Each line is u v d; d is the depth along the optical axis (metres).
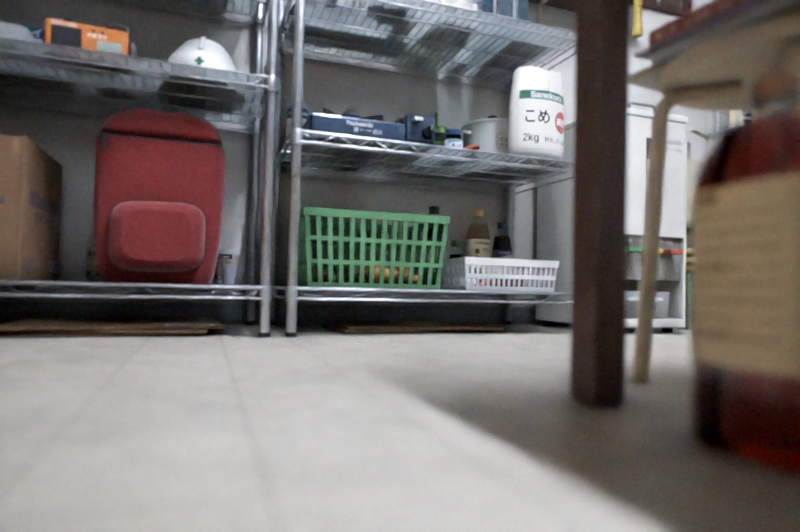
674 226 1.703
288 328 1.308
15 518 0.293
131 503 0.316
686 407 0.616
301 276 1.464
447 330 1.535
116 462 0.387
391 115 1.863
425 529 0.292
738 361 0.429
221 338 1.246
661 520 0.310
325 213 1.384
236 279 1.688
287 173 1.744
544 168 1.545
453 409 0.579
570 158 1.797
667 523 0.306
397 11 1.495
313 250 1.769
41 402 0.567
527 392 0.683
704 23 0.715
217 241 1.355
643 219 1.663
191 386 0.671
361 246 1.423
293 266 1.311
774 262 0.404
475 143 1.746
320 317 1.767
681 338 1.534
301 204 1.758
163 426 0.485
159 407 0.557
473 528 0.294
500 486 0.357
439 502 0.328
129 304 1.584
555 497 0.341
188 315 1.636
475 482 0.364
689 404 0.633
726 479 0.381
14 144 1.161
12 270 1.157
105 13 1.579
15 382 0.671
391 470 0.383
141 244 1.249
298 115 1.320
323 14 1.603
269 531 0.285
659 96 2.250
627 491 0.354
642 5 2.213
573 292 0.644
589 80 0.628
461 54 1.844
